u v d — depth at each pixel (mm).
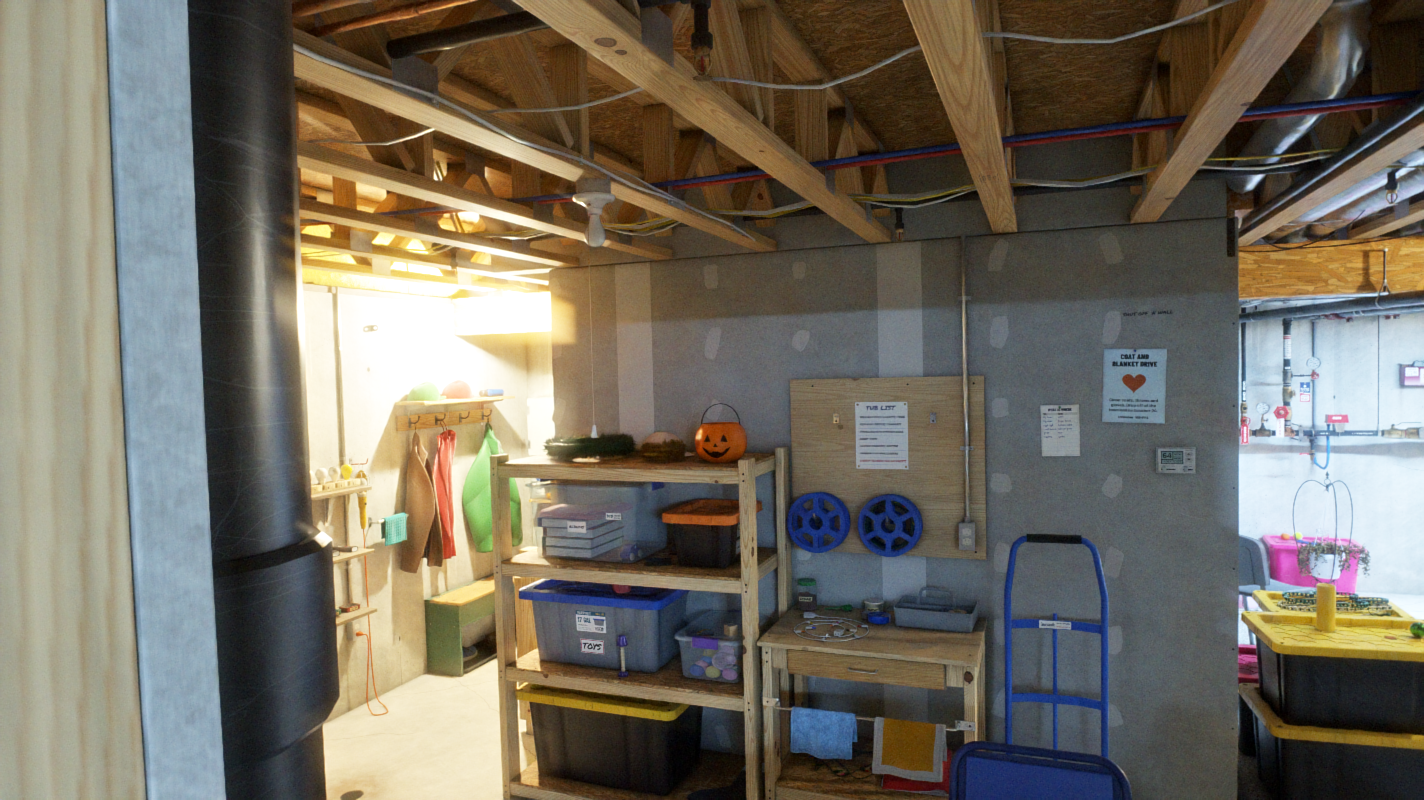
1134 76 2578
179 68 157
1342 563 5852
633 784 3528
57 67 137
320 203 2579
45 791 134
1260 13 1251
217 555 239
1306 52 2395
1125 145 3149
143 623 150
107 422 144
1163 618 3193
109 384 145
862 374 3573
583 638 3599
